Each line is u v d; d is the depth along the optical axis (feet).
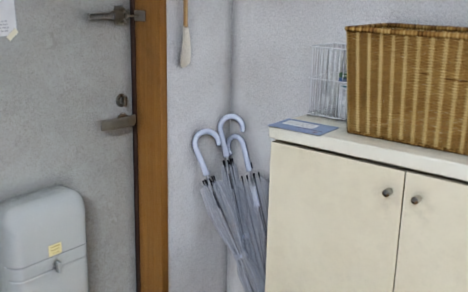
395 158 4.363
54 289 5.292
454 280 4.273
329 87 5.774
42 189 5.387
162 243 6.230
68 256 5.354
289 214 5.155
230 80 6.741
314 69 5.451
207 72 6.389
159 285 6.385
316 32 5.900
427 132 4.406
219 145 6.369
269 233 5.347
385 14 5.392
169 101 5.991
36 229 5.024
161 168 6.012
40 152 5.317
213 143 6.696
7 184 5.104
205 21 6.215
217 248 7.124
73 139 5.586
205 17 6.204
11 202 5.053
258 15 6.327
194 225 6.683
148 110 5.969
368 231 4.667
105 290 6.278
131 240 6.460
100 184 5.957
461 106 4.198
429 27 5.056
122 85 5.958
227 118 6.659
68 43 5.350
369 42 4.537
